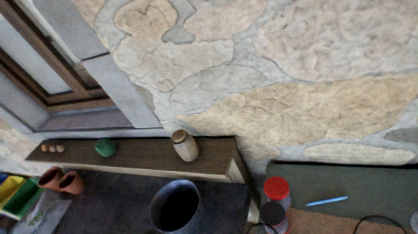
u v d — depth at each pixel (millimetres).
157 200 953
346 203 682
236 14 519
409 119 585
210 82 696
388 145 669
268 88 647
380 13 429
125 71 769
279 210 646
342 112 627
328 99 610
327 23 472
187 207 932
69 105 1371
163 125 942
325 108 634
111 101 1204
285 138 777
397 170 691
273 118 725
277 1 478
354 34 471
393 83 526
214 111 786
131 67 744
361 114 613
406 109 567
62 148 1232
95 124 1222
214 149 832
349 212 662
